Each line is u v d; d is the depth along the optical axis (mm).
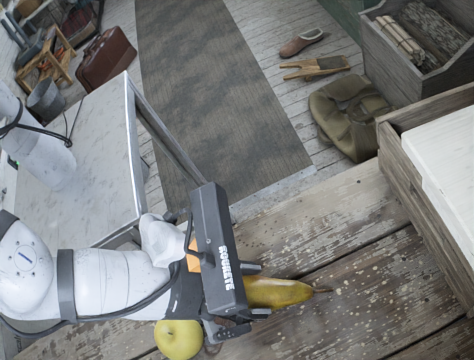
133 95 828
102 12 2502
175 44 2142
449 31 1391
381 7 1485
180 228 1505
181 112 1901
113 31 1862
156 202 1726
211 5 2266
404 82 1475
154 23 2299
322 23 2045
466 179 270
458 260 486
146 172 1762
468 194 266
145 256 382
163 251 370
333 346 568
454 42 1369
